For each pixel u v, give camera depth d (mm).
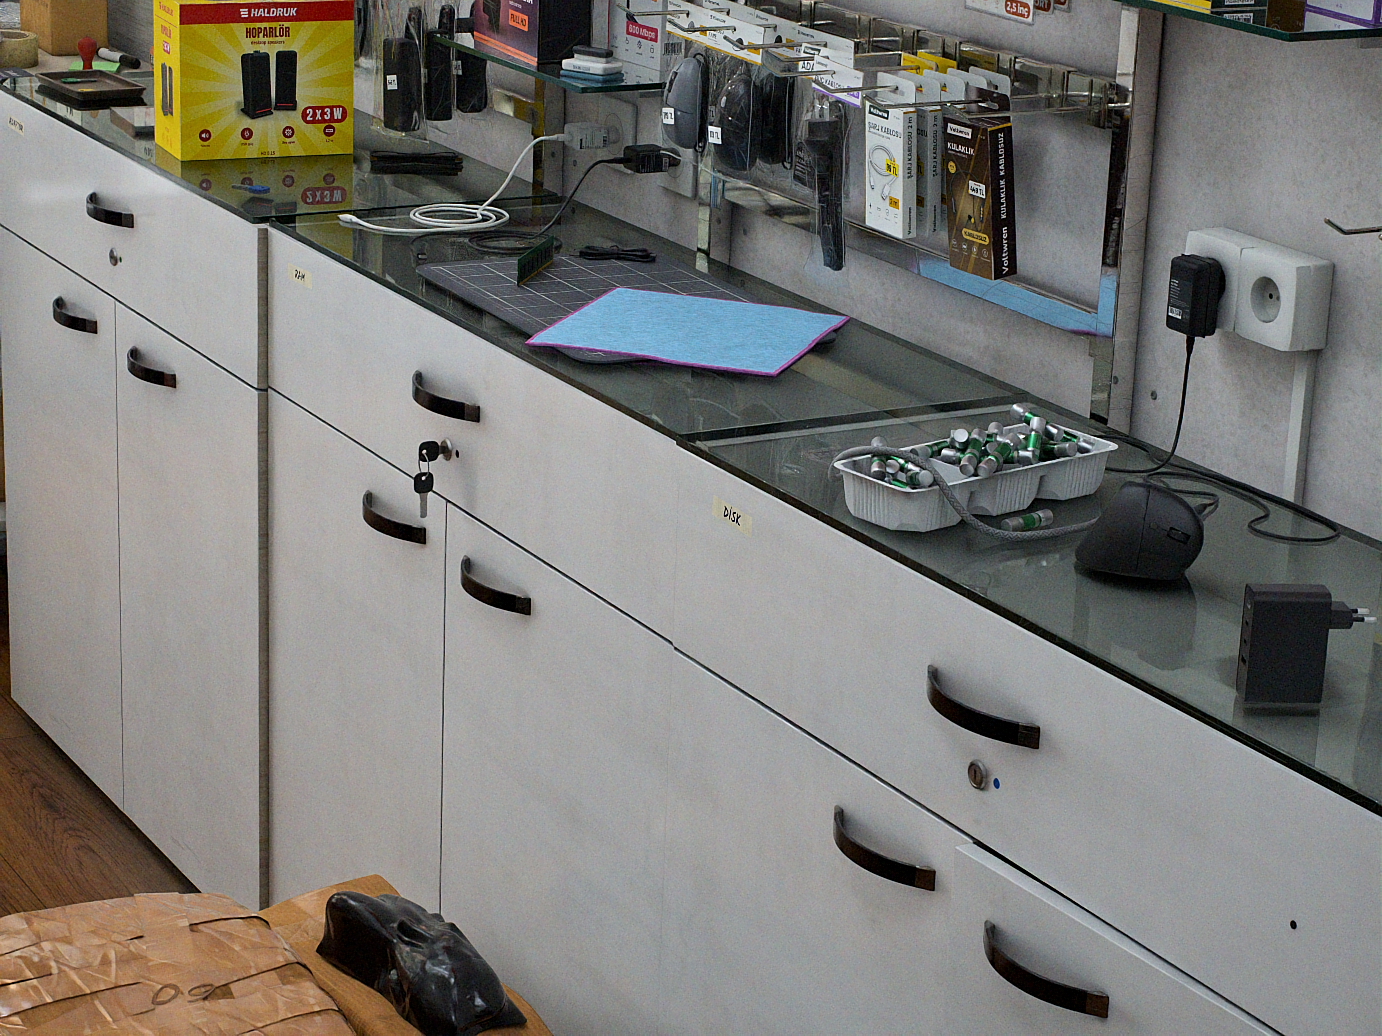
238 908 3293
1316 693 2271
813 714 2744
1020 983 2431
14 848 4374
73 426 4404
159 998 3087
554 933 3262
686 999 3014
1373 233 2685
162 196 3986
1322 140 2727
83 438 4372
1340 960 2164
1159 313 2954
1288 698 2271
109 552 4331
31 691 4724
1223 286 2804
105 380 4261
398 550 3497
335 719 3717
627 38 3685
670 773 2988
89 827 4454
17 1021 3071
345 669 3672
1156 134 2926
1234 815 2247
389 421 3477
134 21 5328
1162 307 2949
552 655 3189
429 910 3539
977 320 3216
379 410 3498
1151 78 2906
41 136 4378
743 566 2820
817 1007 2797
